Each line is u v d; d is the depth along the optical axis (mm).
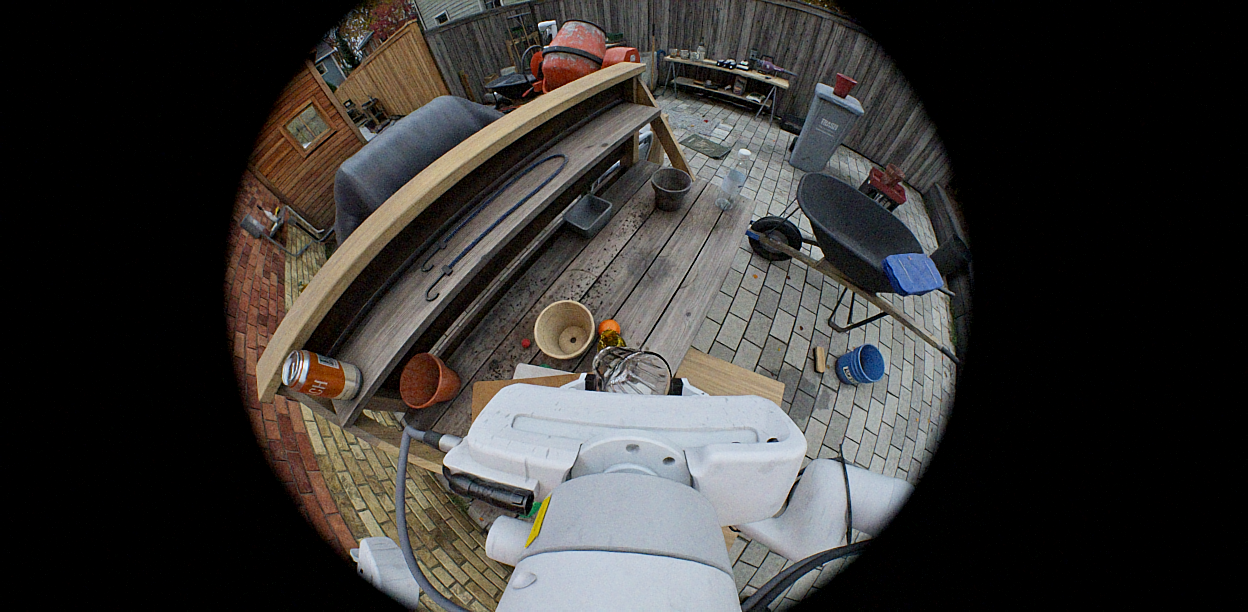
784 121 2553
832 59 1694
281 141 1512
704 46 2623
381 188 845
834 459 232
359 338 343
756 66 2362
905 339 1161
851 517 143
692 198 769
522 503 81
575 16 3103
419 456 369
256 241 1026
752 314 1460
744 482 81
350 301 329
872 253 1114
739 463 81
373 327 352
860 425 985
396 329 345
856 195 1066
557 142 573
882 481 146
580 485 68
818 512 174
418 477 1011
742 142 2492
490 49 3334
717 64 2475
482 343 584
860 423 991
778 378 1238
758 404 132
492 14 2848
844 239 1206
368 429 318
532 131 492
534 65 1665
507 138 400
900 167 1958
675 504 57
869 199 1017
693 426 119
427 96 3671
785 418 108
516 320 608
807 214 980
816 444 1006
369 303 370
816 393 1149
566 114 541
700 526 51
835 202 1172
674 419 127
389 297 381
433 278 390
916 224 1680
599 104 611
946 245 1165
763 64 2260
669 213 742
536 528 57
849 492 164
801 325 1371
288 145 1627
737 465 82
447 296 372
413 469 1037
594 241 712
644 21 2708
